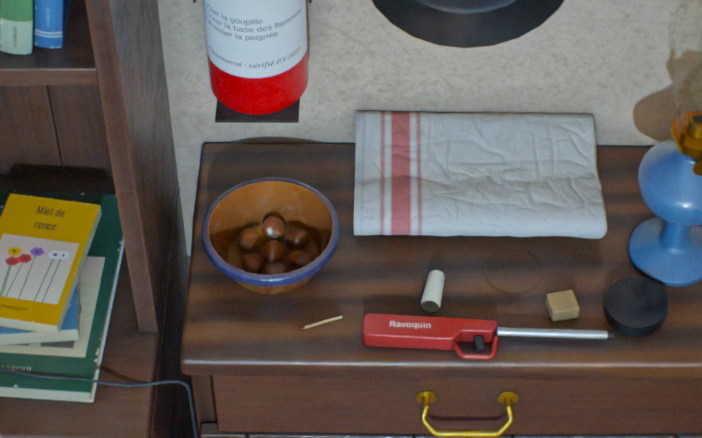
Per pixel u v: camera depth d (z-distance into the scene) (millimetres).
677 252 1813
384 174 1856
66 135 1945
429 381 1798
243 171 1929
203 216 1884
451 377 1762
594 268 1827
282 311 1793
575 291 1806
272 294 1808
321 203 1826
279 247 1826
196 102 1917
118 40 1527
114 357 1816
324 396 1823
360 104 1915
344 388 1811
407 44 1841
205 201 1899
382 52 1852
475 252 1845
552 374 1754
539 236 1859
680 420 1849
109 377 1798
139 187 1678
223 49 1708
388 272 1827
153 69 1774
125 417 1763
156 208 1812
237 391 1819
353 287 1814
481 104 1910
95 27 1492
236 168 1933
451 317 1785
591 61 1854
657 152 1743
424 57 1856
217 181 1919
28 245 1847
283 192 1850
